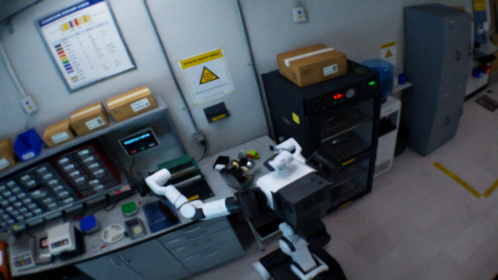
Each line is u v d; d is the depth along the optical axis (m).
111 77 1.766
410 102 2.904
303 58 1.864
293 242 1.803
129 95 1.759
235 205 1.358
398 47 2.571
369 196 2.803
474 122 3.317
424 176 2.836
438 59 2.278
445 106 2.658
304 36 2.133
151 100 1.741
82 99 1.763
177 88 1.973
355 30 2.273
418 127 2.956
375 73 1.858
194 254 2.165
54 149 1.617
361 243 2.389
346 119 2.226
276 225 2.490
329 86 1.814
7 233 2.022
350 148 2.371
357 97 1.886
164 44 1.783
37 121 1.701
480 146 2.947
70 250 1.685
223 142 2.410
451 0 2.502
